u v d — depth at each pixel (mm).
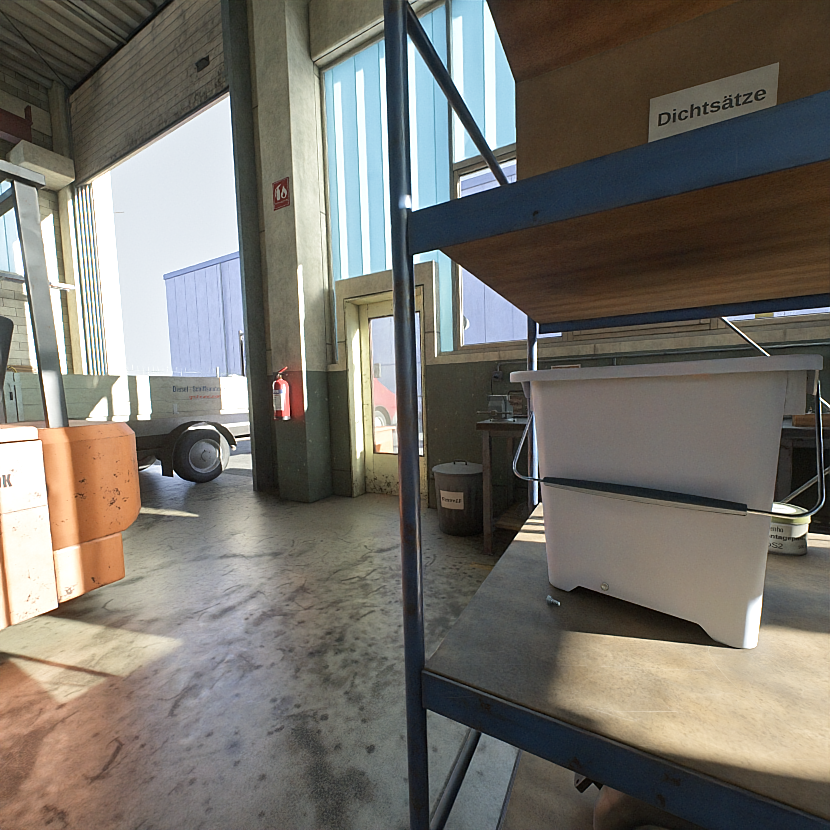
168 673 1492
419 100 3345
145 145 5064
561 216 318
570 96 497
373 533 2912
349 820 960
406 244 397
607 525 517
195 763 1121
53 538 1740
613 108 477
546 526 584
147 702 1352
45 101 5829
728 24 424
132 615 1899
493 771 1073
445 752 1134
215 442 4906
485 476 2456
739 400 403
